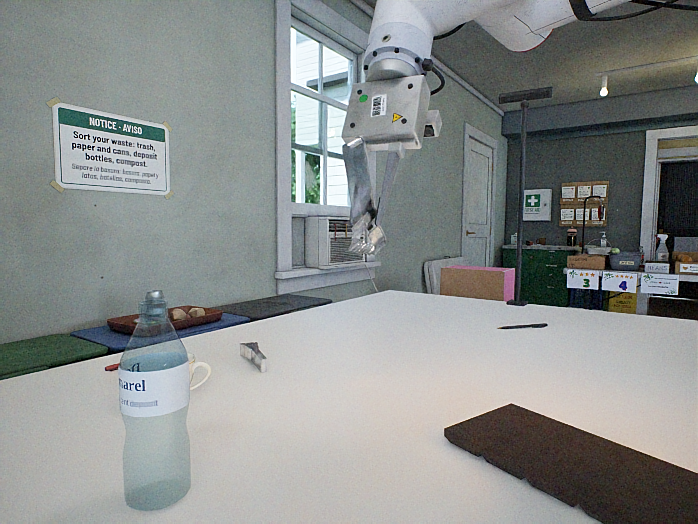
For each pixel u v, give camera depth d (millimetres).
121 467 484
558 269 5228
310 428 581
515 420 569
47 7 1430
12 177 1375
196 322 1526
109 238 1631
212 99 1975
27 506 415
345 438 554
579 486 424
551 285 5283
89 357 1195
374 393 705
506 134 5618
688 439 558
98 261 1603
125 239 1681
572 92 4780
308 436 559
